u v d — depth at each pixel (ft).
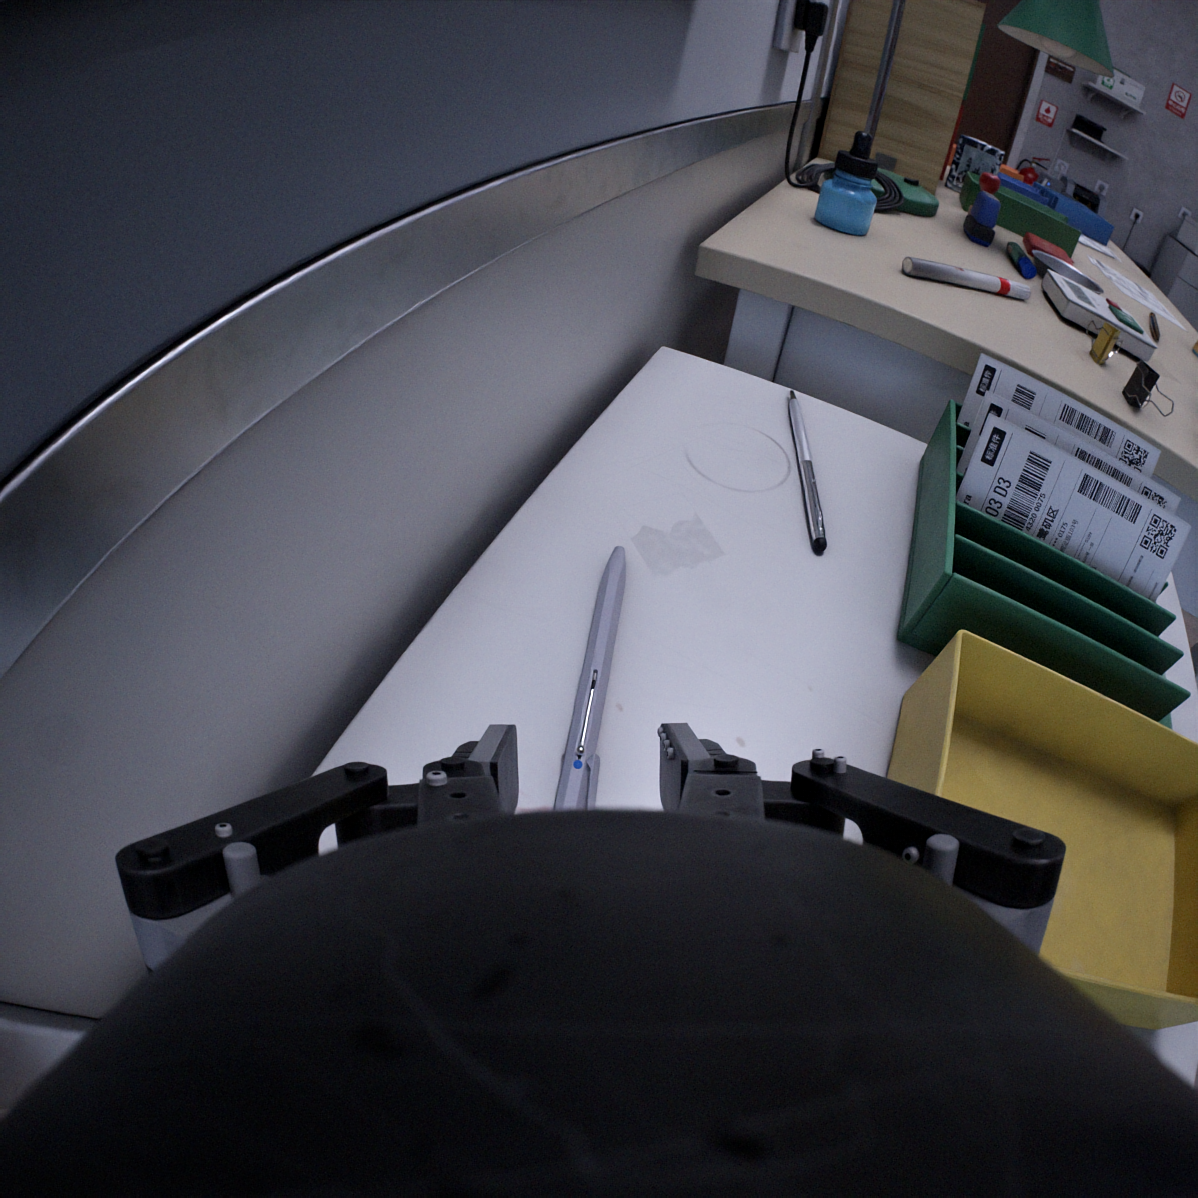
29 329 0.221
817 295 1.198
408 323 0.572
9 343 0.212
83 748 0.363
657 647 0.801
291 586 0.569
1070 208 2.617
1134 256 8.474
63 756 0.344
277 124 0.307
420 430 0.677
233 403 0.396
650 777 0.689
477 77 0.450
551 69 0.536
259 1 0.227
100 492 0.311
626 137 0.773
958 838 0.242
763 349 1.423
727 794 0.293
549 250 0.758
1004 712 0.702
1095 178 7.879
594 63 0.597
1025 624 0.696
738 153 1.333
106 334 0.274
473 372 0.729
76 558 0.308
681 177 1.063
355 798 0.328
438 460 0.741
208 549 0.445
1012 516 0.828
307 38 0.279
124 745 0.408
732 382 1.215
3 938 0.284
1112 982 0.385
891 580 0.906
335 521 0.599
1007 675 0.659
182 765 0.485
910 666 0.806
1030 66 7.064
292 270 0.401
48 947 0.335
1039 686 0.643
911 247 1.477
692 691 0.763
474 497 0.871
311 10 0.264
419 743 0.692
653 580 0.870
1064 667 0.706
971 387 0.959
